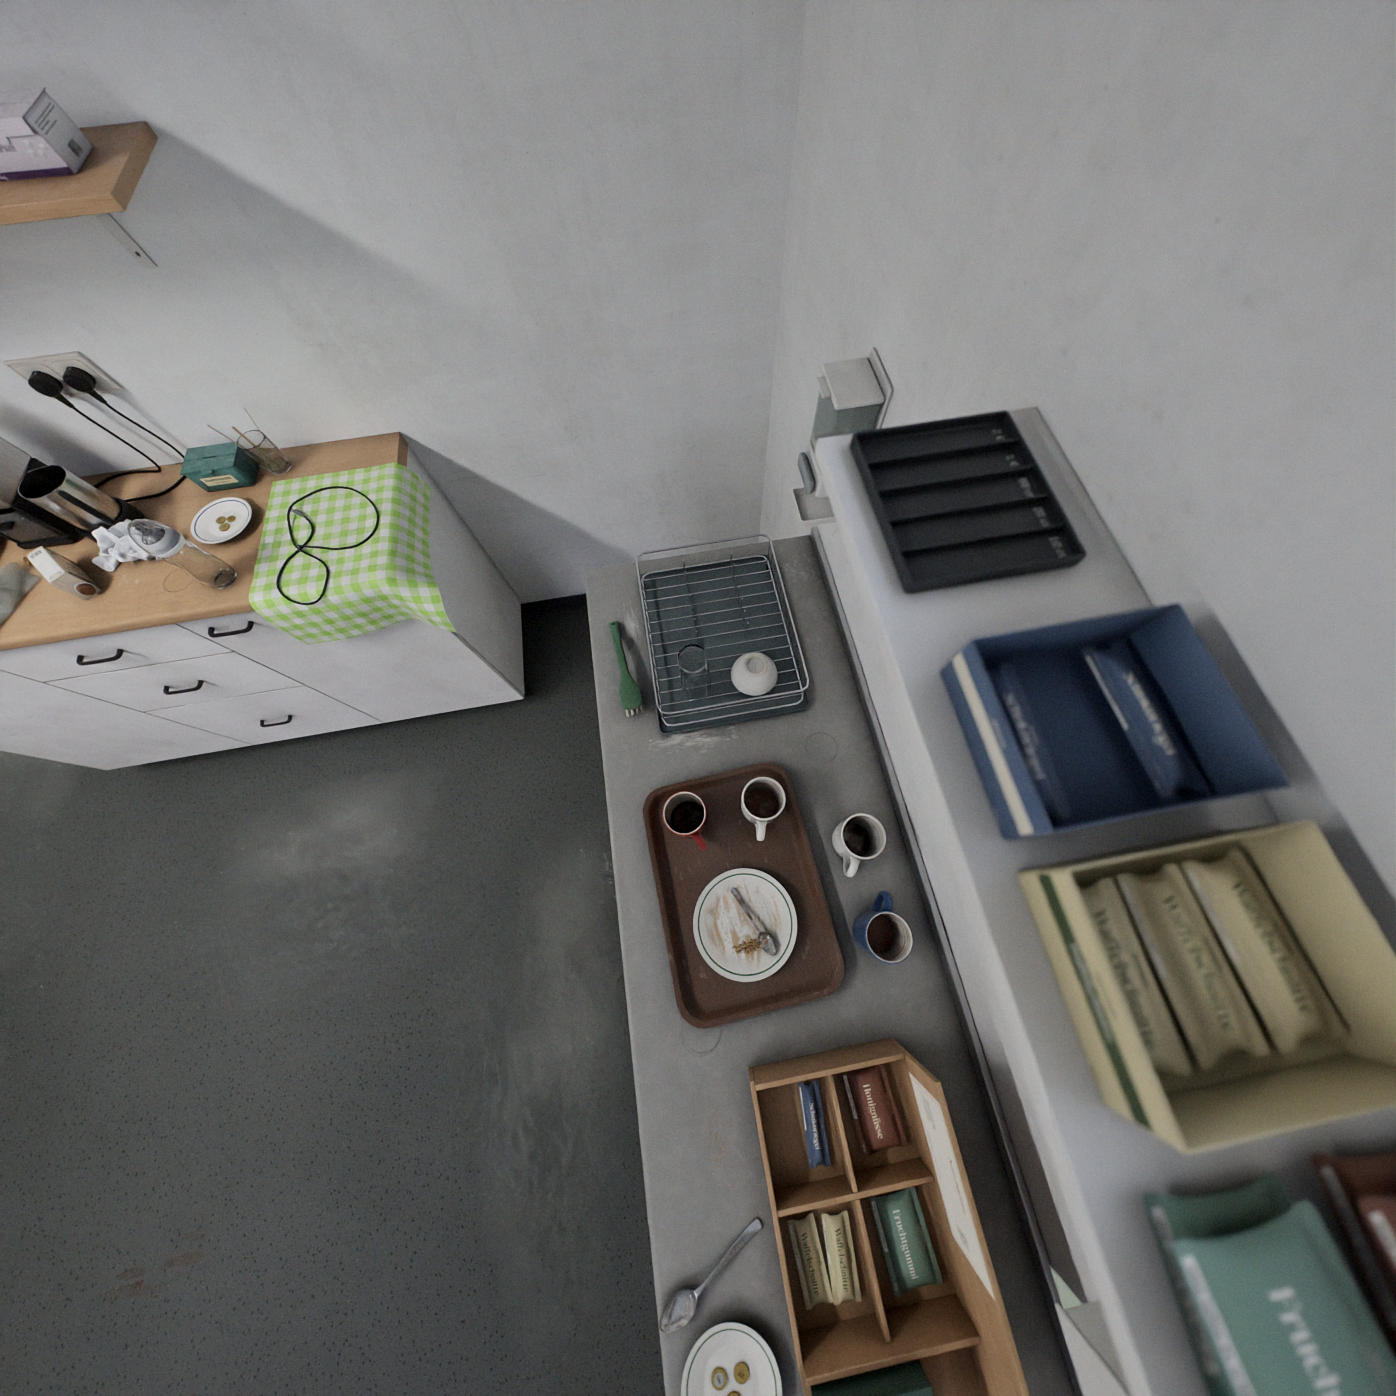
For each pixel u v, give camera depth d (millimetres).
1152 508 367
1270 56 261
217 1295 1356
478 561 1662
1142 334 352
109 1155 1472
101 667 1247
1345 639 273
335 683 1523
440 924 1688
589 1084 1518
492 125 827
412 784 1865
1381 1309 229
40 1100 1524
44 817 1840
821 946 875
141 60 710
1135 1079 240
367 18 711
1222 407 311
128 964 1657
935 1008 842
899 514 408
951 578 373
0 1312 1351
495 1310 1337
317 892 1731
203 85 739
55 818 1839
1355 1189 242
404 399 1214
